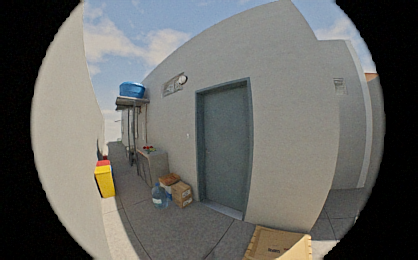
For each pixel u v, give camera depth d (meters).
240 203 1.264
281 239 0.537
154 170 1.813
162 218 1.079
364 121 0.601
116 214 0.872
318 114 0.645
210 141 1.617
